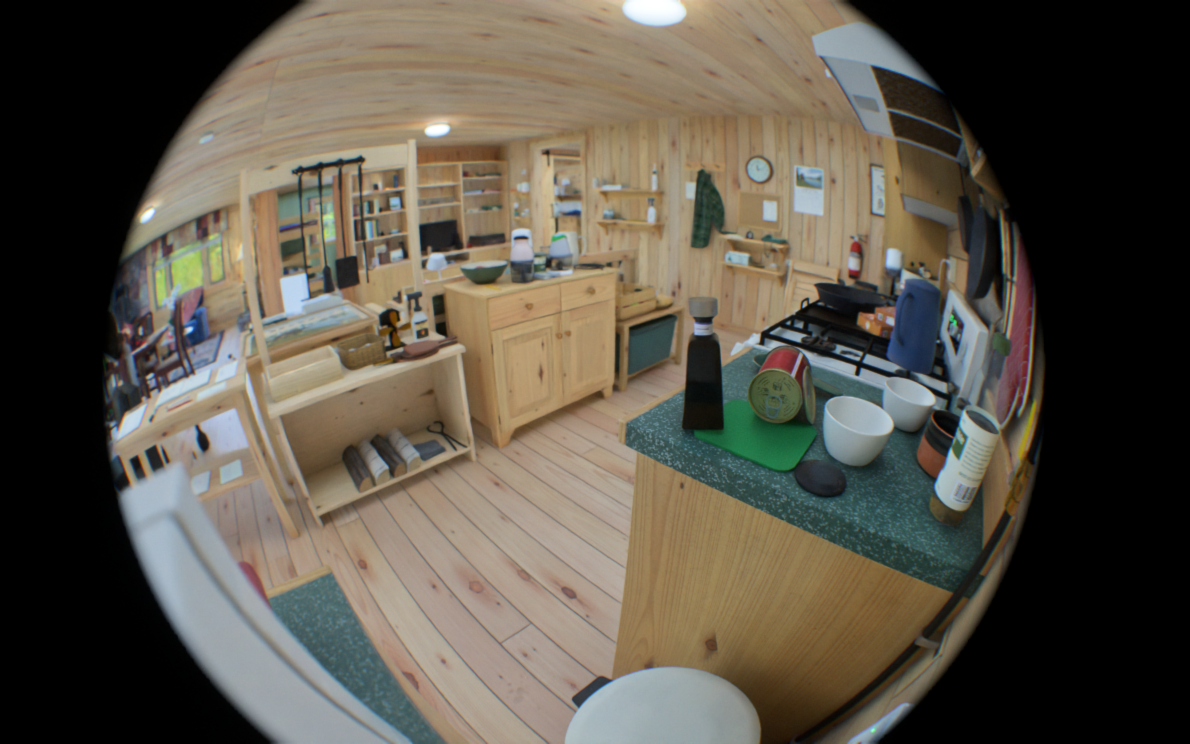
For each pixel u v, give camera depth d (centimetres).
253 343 168.1
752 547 49.7
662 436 57.1
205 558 6.6
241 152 213.4
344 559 138.9
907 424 52.2
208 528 8.0
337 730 7.5
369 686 22.5
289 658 9.0
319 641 25.3
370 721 12.9
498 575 139.6
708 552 55.9
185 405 97.1
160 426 88.7
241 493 165.4
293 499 168.5
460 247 537.8
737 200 343.2
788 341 84.6
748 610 52.7
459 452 197.6
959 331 65.7
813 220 295.9
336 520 159.4
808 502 42.1
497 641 113.6
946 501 32.2
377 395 192.3
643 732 41.1
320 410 171.6
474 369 211.1
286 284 353.4
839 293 128.0
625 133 402.0
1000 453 30.5
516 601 128.8
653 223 399.3
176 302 233.1
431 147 486.5
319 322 192.1
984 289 48.3
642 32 145.5
